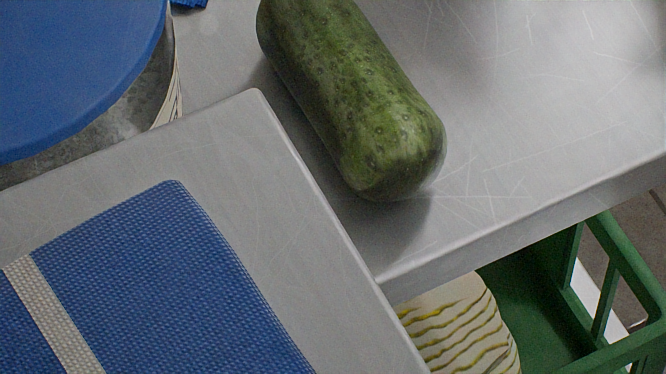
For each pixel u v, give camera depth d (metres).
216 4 0.958
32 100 0.730
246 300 0.486
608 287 1.437
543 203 0.887
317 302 0.496
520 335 1.547
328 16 0.889
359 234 0.876
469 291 1.380
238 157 0.524
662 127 0.914
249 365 0.475
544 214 0.892
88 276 0.490
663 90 0.927
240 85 0.927
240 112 0.533
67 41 0.747
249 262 0.504
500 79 0.931
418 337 1.355
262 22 0.909
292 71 0.891
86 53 0.743
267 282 0.500
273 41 0.902
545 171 0.898
